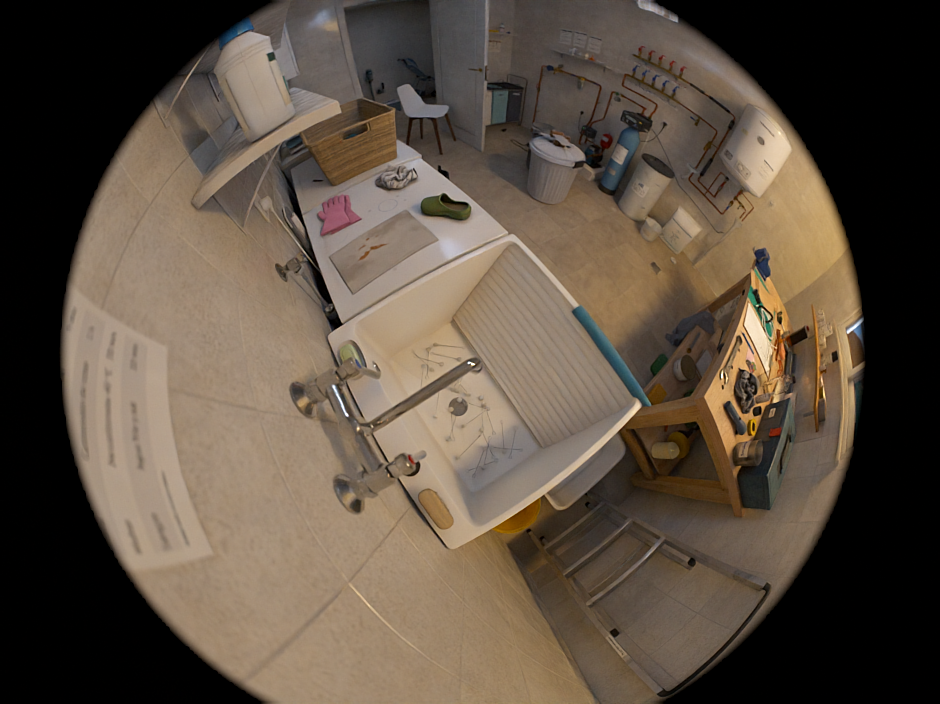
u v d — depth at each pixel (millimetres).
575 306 590
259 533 113
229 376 181
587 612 458
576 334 605
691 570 373
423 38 1669
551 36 903
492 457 766
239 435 159
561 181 1587
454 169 2044
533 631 373
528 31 974
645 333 1504
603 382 582
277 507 152
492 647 209
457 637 190
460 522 448
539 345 686
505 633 281
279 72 98
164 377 90
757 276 670
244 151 164
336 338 573
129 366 53
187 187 135
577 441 588
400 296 607
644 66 607
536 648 284
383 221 726
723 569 221
